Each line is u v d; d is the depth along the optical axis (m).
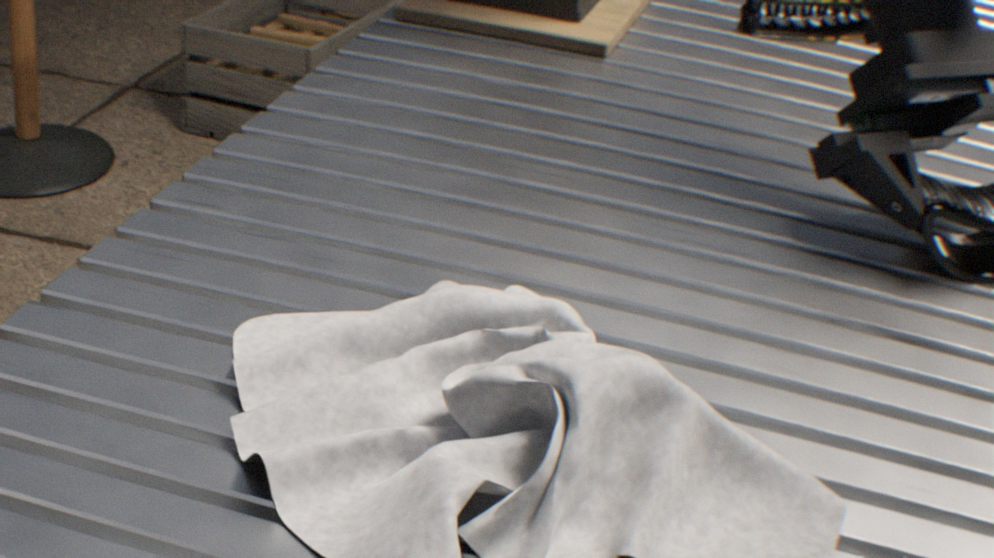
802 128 0.882
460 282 0.718
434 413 0.623
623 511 0.557
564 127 0.870
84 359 0.675
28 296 2.270
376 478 0.587
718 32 1.022
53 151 2.600
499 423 0.579
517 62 0.956
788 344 0.679
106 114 2.828
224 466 0.599
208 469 0.597
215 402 0.635
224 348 0.669
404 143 0.847
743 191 0.806
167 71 3.005
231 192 0.795
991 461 0.600
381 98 0.900
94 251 0.742
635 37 1.001
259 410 0.612
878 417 0.627
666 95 0.924
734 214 0.782
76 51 3.104
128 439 0.614
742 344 0.675
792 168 0.842
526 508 0.550
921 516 0.579
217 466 0.599
